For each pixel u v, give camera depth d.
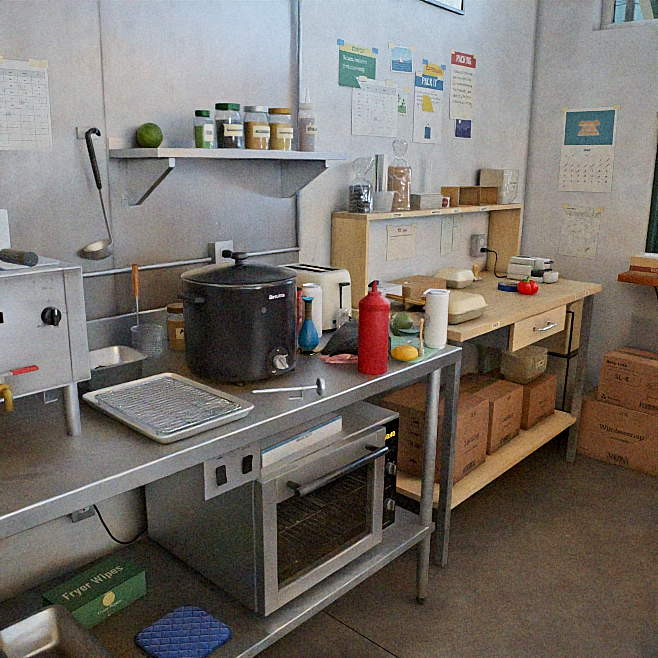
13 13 1.466
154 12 1.730
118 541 1.822
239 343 1.518
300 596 1.707
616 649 1.915
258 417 1.363
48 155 1.590
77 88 1.613
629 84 3.050
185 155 1.611
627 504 2.770
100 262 1.747
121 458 1.163
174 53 1.798
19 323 1.112
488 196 3.049
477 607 2.113
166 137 1.829
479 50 2.948
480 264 3.291
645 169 3.072
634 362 3.011
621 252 3.220
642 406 3.014
